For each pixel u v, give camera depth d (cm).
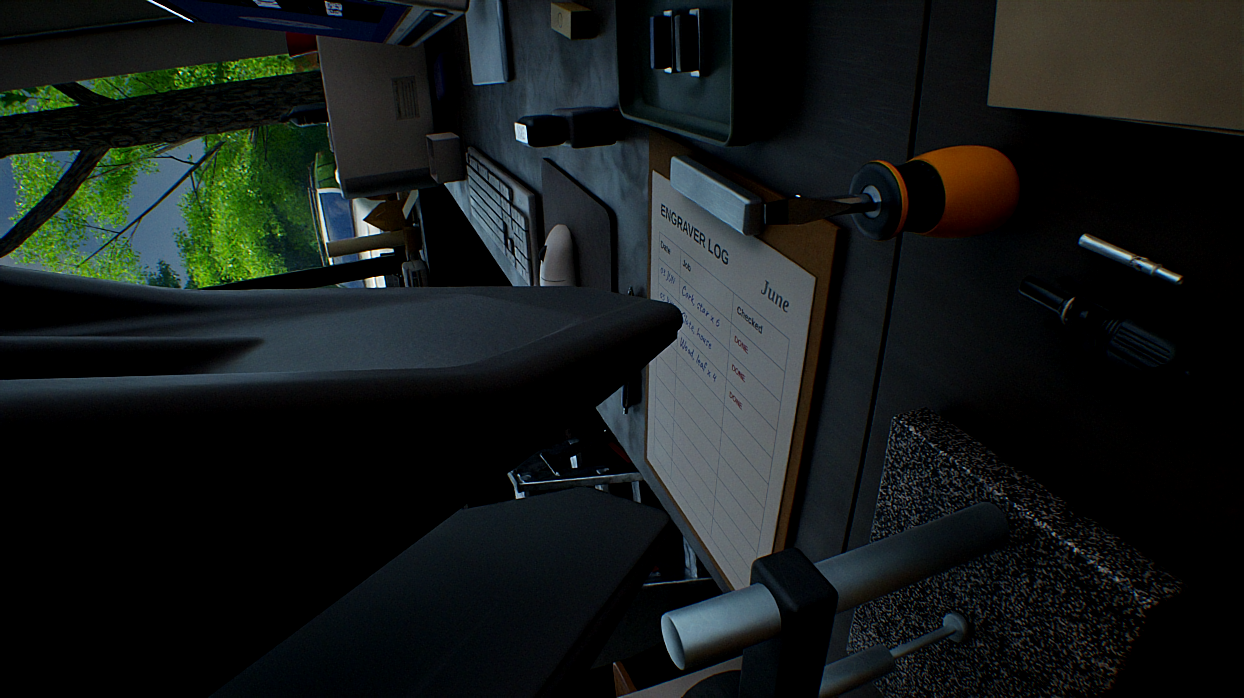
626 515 7.7
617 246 63.6
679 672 244.9
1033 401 24.2
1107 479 21.7
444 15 70.3
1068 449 23.0
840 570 21.7
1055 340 22.8
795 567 21.5
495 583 6.8
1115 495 21.5
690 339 51.4
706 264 46.5
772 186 38.0
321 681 5.8
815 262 35.1
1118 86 17.6
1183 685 19.8
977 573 25.4
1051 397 23.4
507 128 96.5
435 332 5.6
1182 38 15.7
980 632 25.6
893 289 30.7
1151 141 18.2
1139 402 20.1
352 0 67.1
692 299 49.7
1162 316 18.9
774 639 21.3
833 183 32.9
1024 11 19.8
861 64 29.1
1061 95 19.4
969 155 22.3
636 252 59.4
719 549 53.6
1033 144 22.0
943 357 28.3
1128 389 20.4
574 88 66.1
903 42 26.5
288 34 213.5
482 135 115.1
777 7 33.7
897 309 30.5
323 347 5.2
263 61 1958.8
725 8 37.6
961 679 27.1
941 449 26.5
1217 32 14.9
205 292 5.8
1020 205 23.1
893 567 22.0
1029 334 23.8
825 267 34.4
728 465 49.3
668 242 51.6
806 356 37.6
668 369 56.5
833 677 24.4
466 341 5.4
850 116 30.6
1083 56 18.4
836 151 32.1
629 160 56.8
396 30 93.4
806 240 35.5
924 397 29.8
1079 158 20.5
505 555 7.2
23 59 218.8
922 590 28.7
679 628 20.0
